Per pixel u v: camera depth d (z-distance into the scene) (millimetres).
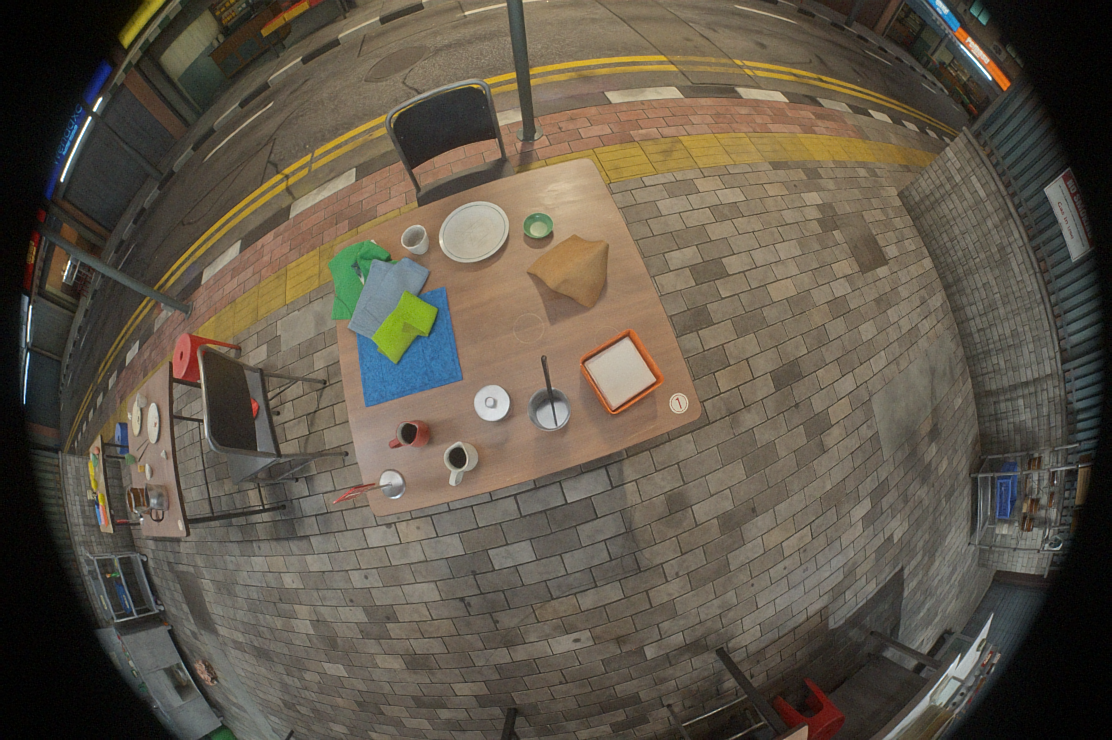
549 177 834
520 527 1324
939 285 1589
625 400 648
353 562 1266
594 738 1002
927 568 1075
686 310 1537
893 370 1441
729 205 1681
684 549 1285
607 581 1261
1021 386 766
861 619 1071
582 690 1106
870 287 1568
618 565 1277
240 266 1678
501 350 727
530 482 1371
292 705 908
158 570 1028
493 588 1256
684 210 1668
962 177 990
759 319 1521
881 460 1321
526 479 665
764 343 1494
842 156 1851
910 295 1564
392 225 811
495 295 756
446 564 1280
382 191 1741
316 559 1256
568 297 752
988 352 1152
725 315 1528
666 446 1395
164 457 631
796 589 1189
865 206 1729
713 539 1292
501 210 788
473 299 755
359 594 1222
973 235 1086
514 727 1031
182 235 1848
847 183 1779
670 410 693
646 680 1111
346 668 1085
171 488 617
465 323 742
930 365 1436
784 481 1338
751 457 1370
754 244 1621
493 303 752
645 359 675
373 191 1746
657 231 1634
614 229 792
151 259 1843
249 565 1205
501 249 783
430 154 1060
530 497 1356
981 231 987
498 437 685
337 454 1312
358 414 697
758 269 1587
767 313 1529
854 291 1563
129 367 1525
